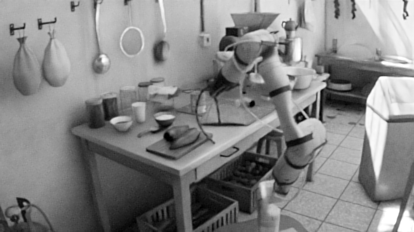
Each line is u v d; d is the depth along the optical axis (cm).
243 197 217.6
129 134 154.3
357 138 324.0
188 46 226.8
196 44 232.9
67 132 165.0
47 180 158.6
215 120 161.3
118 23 178.5
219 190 227.9
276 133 269.8
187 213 133.5
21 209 126.8
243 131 152.3
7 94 135.0
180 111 181.6
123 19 180.6
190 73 233.2
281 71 97.6
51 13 145.3
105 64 170.3
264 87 188.1
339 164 275.6
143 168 140.9
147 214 192.4
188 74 231.7
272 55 99.3
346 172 261.6
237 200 221.3
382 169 207.1
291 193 239.6
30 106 145.8
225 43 207.3
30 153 149.1
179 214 133.2
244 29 209.7
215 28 246.3
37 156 152.5
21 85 124.6
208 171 141.4
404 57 373.6
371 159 222.0
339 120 374.7
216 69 218.1
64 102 160.9
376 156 213.2
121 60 185.2
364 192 230.6
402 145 201.0
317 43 415.3
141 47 190.5
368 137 228.2
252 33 98.0
